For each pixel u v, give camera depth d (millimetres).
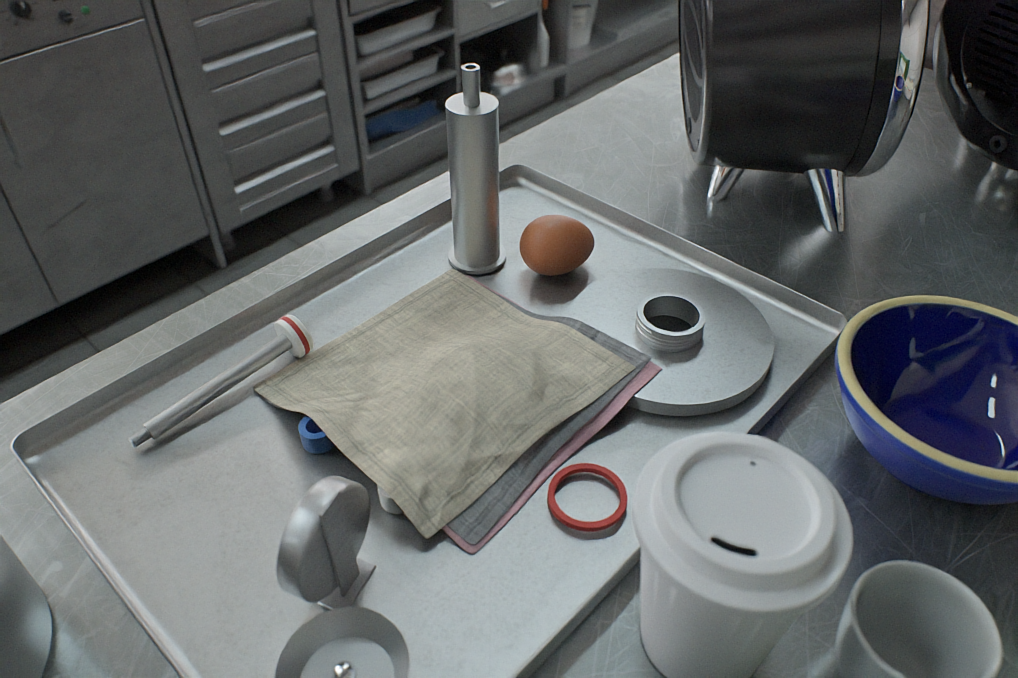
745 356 533
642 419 509
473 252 612
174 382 535
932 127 811
